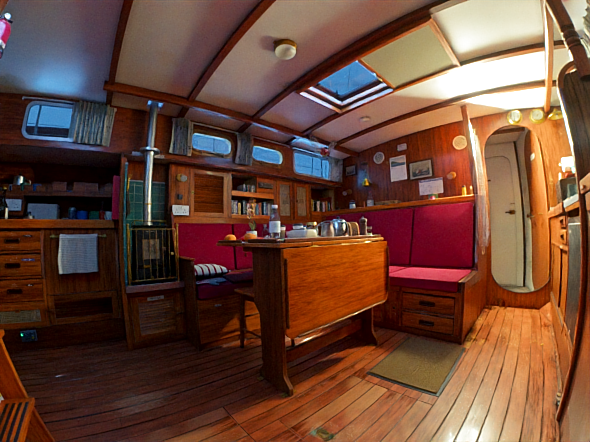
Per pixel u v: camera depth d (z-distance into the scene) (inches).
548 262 67.70
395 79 62.30
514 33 38.02
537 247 80.77
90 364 45.41
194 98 67.78
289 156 111.82
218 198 93.06
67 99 53.99
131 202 74.62
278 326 43.21
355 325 62.27
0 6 17.62
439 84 65.85
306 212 124.30
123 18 35.01
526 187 95.09
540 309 67.04
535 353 42.63
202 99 70.90
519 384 34.04
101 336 58.66
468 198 78.13
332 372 49.16
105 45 41.51
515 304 74.41
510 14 33.22
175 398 38.48
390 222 97.48
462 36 43.92
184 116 76.16
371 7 39.92
